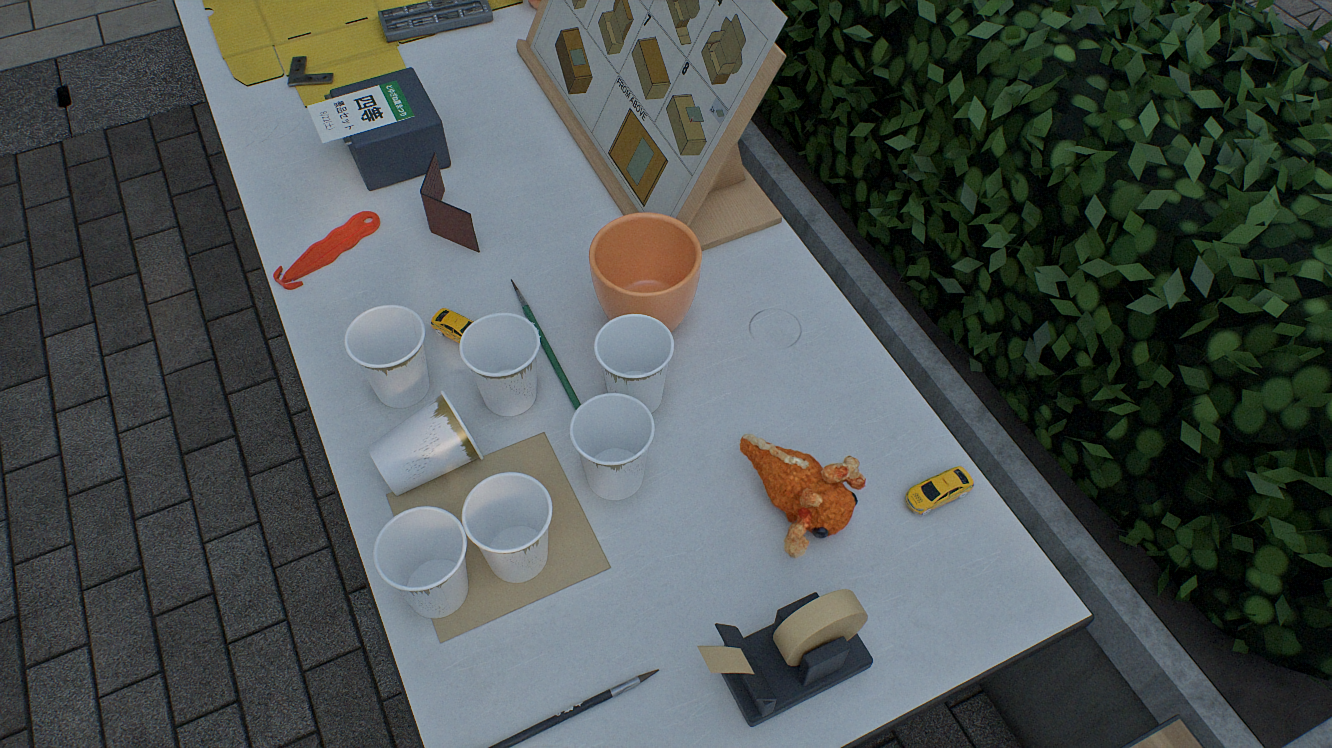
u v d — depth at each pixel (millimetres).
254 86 1371
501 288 1156
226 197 2235
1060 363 1201
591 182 1261
